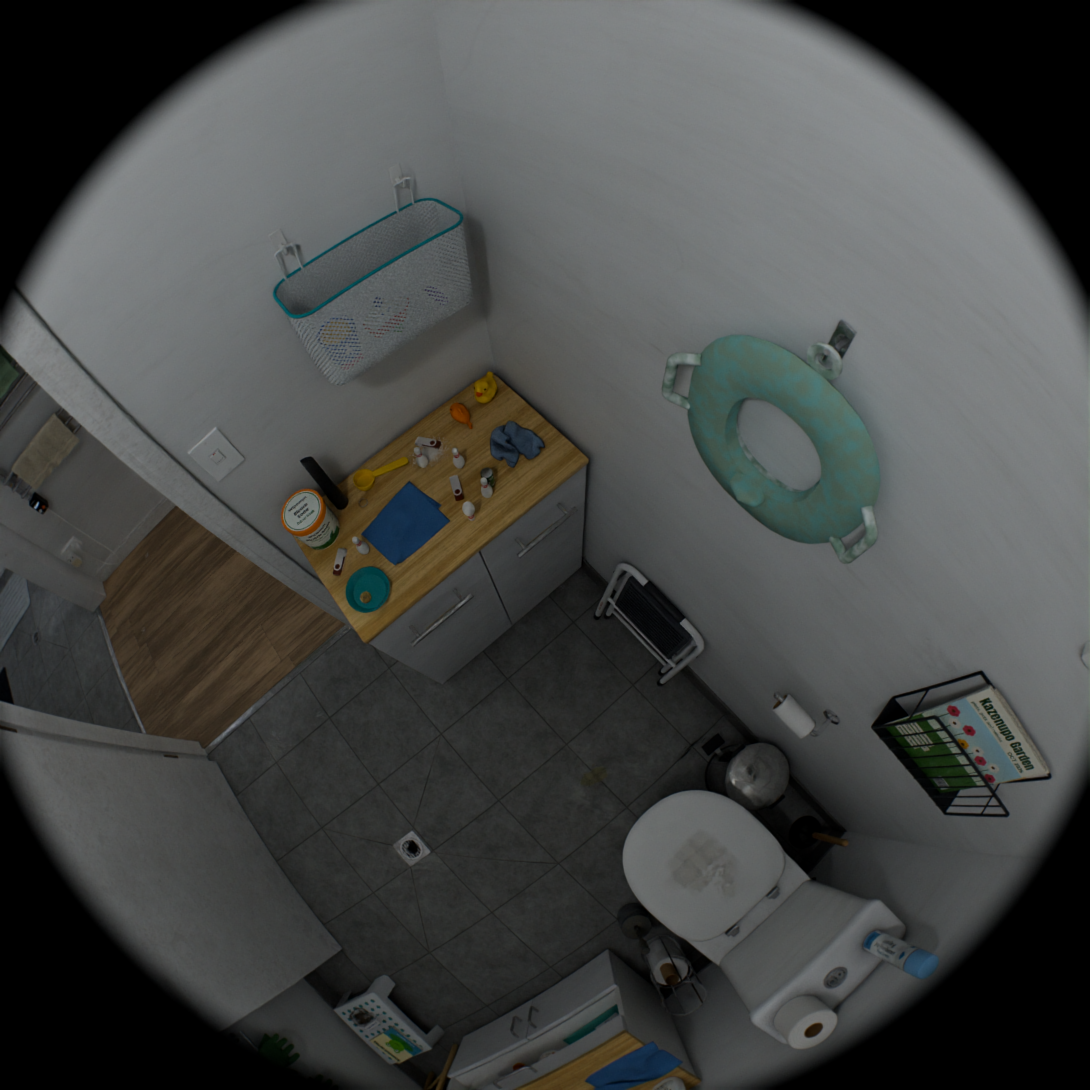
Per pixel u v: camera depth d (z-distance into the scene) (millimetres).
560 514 1328
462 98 598
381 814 1621
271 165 531
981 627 509
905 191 284
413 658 1338
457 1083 910
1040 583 387
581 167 568
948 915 659
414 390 1162
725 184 435
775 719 1349
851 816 1311
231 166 485
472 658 1741
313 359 824
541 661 1813
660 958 1245
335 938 1424
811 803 1531
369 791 1653
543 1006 1180
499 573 1329
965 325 325
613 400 960
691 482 934
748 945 1018
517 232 795
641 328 741
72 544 1680
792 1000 689
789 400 532
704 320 623
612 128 477
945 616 565
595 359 908
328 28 390
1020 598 425
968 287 297
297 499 1050
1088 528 297
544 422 1222
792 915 999
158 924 765
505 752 1700
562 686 1778
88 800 857
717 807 1199
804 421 536
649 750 1683
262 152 503
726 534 951
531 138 584
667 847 1165
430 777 1672
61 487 1495
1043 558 370
